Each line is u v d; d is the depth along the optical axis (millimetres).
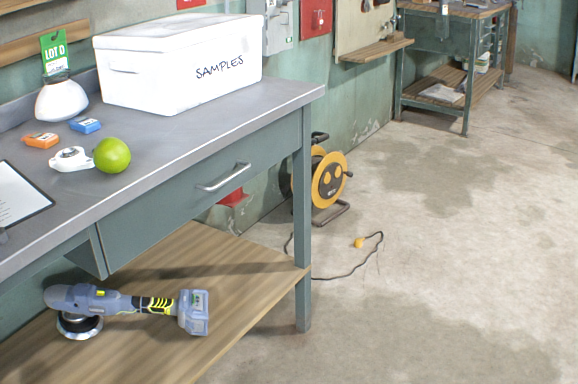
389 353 1625
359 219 2382
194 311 1267
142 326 1335
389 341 1676
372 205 2496
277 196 2480
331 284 1960
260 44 1283
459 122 3564
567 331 1643
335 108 2767
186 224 1810
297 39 2244
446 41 3102
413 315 1788
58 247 744
